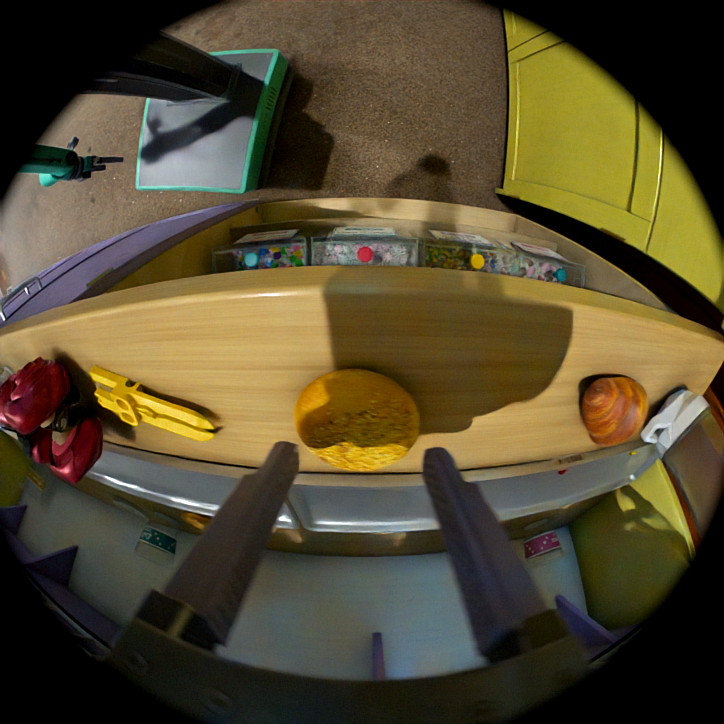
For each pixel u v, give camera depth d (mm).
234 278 139
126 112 474
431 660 293
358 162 736
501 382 158
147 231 575
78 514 439
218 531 64
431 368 152
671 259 185
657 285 486
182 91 302
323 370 155
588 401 142
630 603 181
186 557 52
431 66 480
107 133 507
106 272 242
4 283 808
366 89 560
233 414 183
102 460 272
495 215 730
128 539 436
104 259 371
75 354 150
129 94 226
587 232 787
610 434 147
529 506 304
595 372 151
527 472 212
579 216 380
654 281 497
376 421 136
